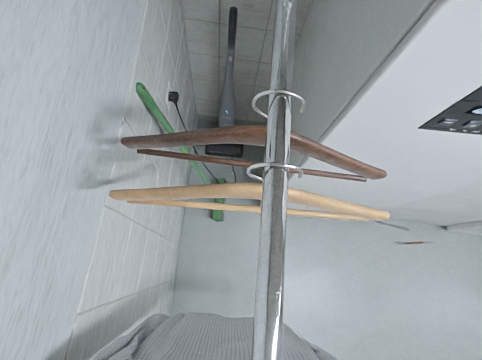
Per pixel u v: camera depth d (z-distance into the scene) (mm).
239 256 1873
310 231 1957
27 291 403
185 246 1862
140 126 782
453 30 430
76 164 484
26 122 362
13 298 379
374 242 1973
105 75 557
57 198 442
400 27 473
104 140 580
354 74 627
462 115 627
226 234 1904
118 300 766
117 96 622
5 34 324
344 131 738
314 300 1840
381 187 1157
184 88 1403
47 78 393
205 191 371
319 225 1973
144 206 907
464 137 722
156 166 1004
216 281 1821
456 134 711
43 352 463
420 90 561
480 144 751
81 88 477
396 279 1919
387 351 1799
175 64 1145
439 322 1872
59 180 442
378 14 554
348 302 1854
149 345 605
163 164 1112
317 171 511
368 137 759
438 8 401
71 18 436
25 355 421
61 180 447
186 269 1825
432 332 1852
